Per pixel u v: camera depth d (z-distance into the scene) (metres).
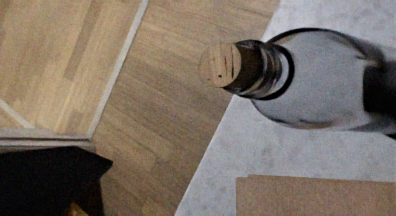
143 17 1.588
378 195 0.199
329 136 0.223
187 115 1.407
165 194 1.435
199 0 1.422
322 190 0.216
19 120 2.079
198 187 0.274
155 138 1.490
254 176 0.247
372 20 0.215
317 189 0.218
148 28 1.565
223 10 1.354
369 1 0.217
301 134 0.233
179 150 1.415
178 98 1.439
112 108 1.651
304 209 0.222
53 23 1.974
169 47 1.489
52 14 1.986
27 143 1.546
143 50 1.571
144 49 1.568
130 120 1.580
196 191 0.275
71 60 1.855
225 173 0.262
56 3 1.974
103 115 1.681
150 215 1.470
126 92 1.608
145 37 1.571
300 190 0.224
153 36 1.545
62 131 1.847
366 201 0.202
